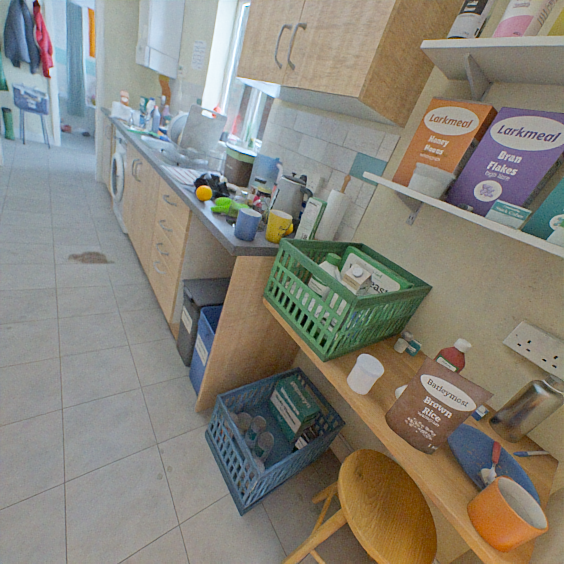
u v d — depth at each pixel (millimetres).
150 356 1547
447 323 987
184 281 1453
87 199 3048
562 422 778
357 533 746
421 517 828
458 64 821
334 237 1358
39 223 2332
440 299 1001
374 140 1168
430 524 821
